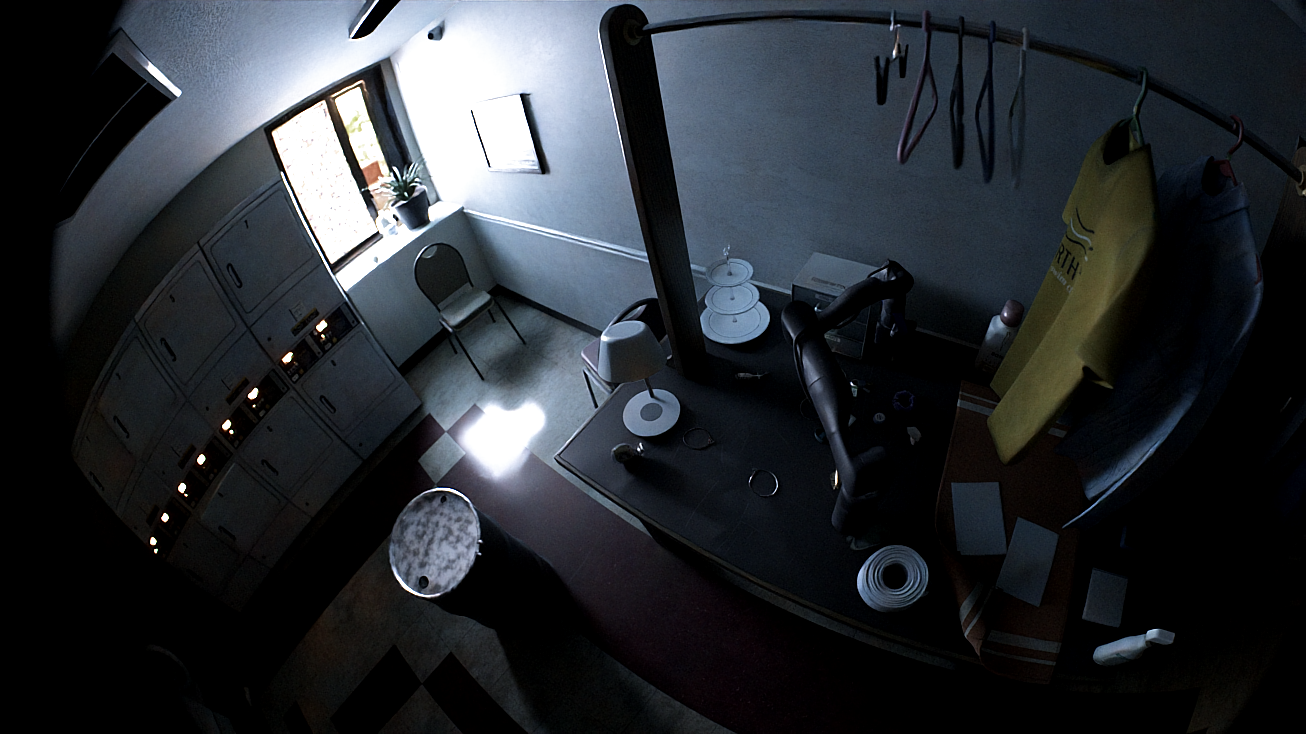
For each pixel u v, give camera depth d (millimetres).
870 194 1261
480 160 2452
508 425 2446
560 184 2122
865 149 1176
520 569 1351
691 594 1597
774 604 1521
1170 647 589
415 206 2720
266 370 1463
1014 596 682
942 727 903
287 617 1128
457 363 2956
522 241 2780
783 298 1681
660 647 1405
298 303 1630
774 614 1484
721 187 1577
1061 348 540
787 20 597
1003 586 714
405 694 1039
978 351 1324
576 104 1691
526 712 1114
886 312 1161
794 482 1075
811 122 1217
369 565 1610
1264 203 359
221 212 1446
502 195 2556
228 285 1166
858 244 1402
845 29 966
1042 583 680
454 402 2634
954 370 1280
